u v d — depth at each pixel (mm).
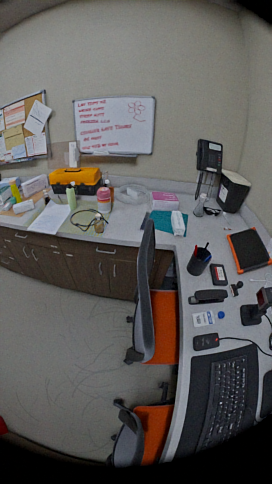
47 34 475
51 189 1261
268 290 270
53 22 387
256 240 558
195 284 517
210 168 910
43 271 1189
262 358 187
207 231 775
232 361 225
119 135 993
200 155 900
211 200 1080
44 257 1039
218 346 289
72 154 1097
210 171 916
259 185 687
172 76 667
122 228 815
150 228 461
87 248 869
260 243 529
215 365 238
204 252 541
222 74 540
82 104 881
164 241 727
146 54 592
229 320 364
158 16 331
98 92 826
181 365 284
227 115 725
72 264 1009
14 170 1324
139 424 150
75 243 864
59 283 1263
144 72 688
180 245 699
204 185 1079
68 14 340
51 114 957
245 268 499
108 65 685
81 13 345
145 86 754
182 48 499
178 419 118
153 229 544
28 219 891
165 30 419
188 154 987
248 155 776
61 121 989
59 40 533
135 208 977
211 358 269
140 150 1034
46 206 985
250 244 569
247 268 490
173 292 851
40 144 1109
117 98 829
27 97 850
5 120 982
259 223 670
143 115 876
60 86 809
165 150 1010
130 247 800
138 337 522
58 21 387
